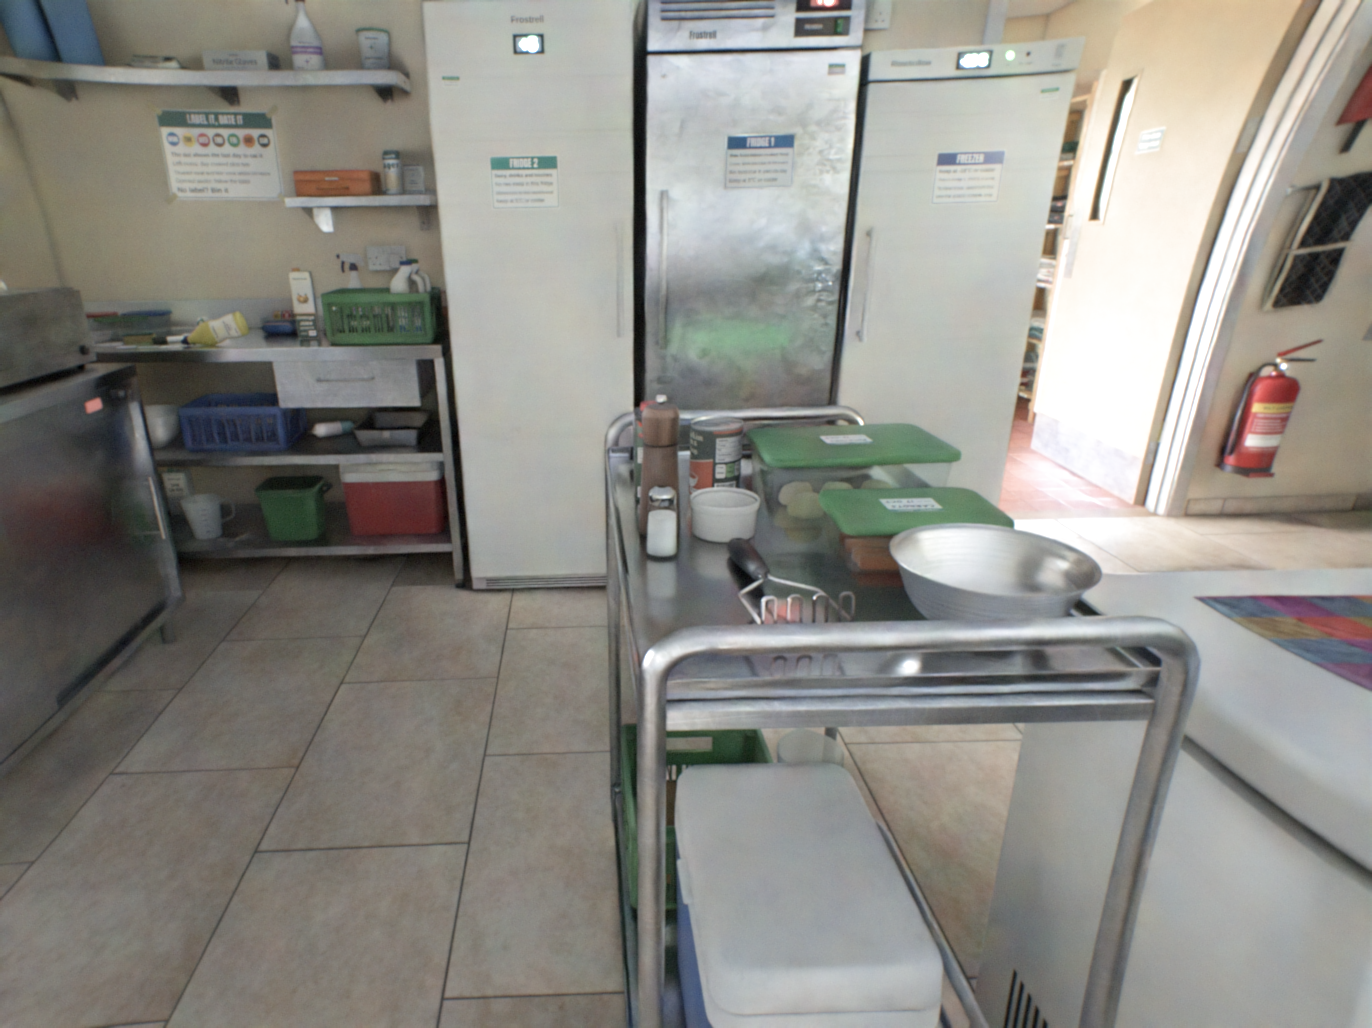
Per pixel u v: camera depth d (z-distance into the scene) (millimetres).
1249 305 3369
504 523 2927
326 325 2796
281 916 1671
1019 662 754
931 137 2510
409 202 2924
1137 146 3807
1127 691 718
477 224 2569
